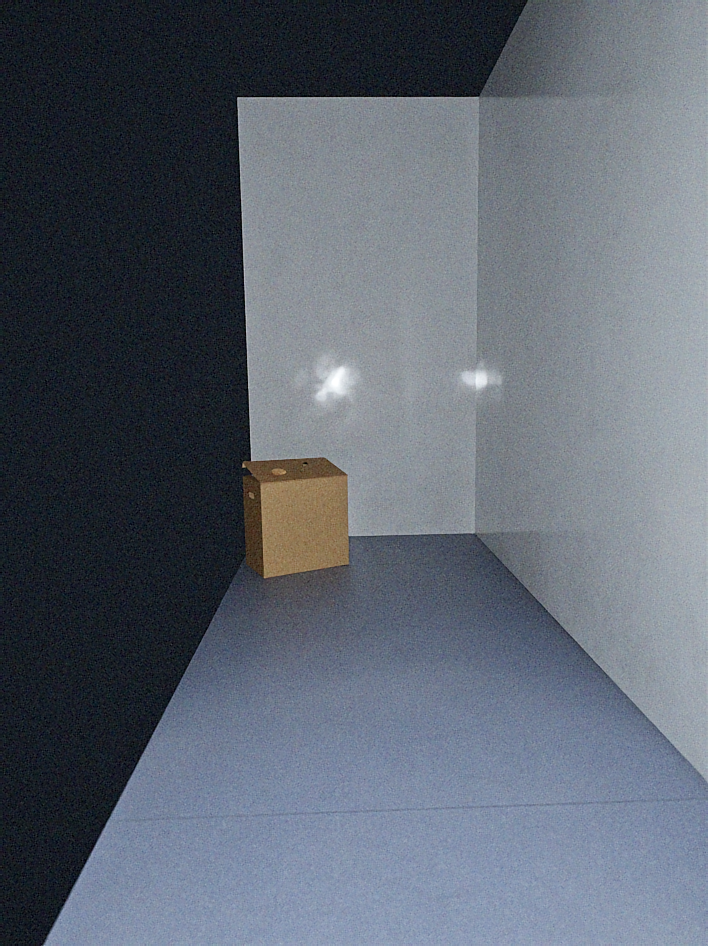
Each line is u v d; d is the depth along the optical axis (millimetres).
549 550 2682
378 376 3977
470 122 3790
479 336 3886
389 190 3827
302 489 3283
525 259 2932
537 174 2738
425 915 1178
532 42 2769
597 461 2171
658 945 1108
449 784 1560
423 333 3950
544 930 1142
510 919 1166
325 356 3949
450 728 1811
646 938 1122
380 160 3802
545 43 2605
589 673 2136
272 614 2732
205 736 1790
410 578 3202
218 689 2066
